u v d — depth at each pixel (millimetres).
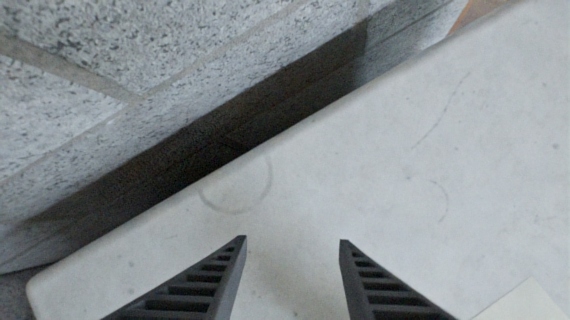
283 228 368
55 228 568
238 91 440
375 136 362
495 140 346
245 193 375
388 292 131
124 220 741
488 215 342
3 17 195
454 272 343
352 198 360
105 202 570
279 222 369
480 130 349
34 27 211
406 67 365
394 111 361
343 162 364
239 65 380
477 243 342
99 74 278
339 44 468
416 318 120
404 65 367
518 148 343
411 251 349
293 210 367
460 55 357
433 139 354
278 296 363
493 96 350
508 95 348
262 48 372
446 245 345
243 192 376
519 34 351
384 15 455
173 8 253
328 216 362
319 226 363
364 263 157
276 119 635
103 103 316
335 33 430
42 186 405
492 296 337
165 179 623
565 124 339
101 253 392
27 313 657
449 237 346
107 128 360
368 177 360
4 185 363
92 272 392
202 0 261
